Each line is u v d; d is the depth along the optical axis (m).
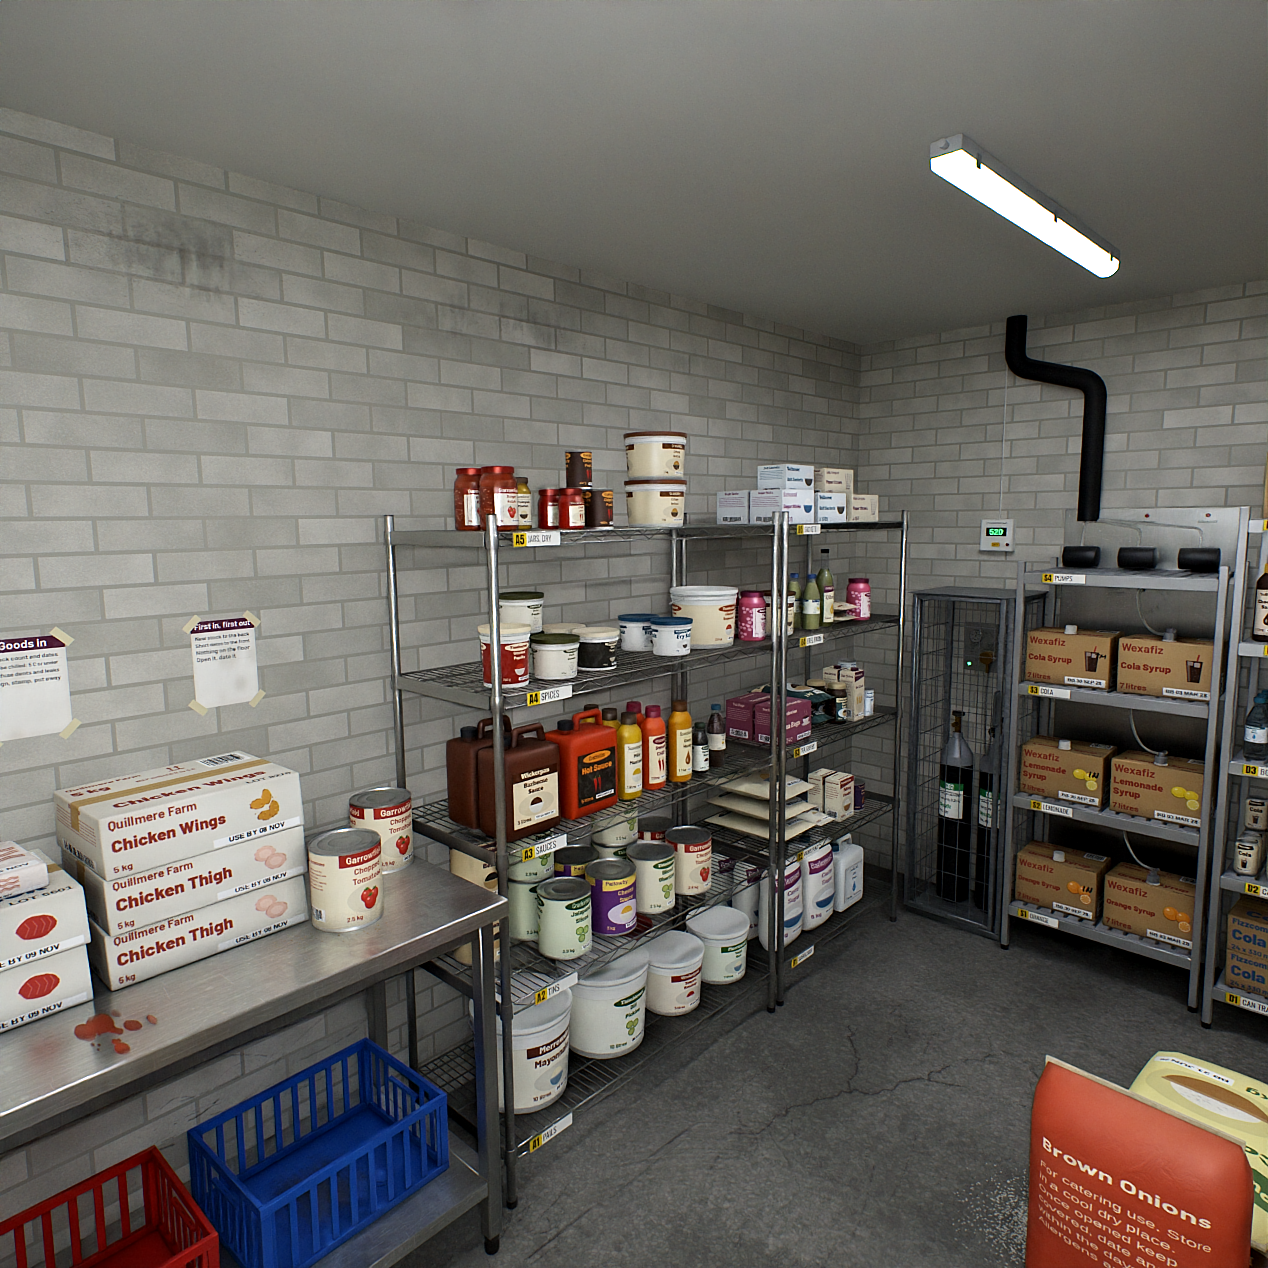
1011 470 3.761
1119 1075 2.780
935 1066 2.825
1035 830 3.849
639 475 2.567
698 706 3.481
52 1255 1.827
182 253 1.967
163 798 1.737
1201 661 3.040
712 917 3.121
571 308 2.820
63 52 1.519
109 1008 1.608
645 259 2.738
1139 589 3.421
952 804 3.868
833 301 3.311
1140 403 3.405
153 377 1.943
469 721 2.655
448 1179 2.106
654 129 1.821
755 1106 2.642
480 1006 2.042
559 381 2.807
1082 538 3.573
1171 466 3.356
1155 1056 2.099
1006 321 3.708
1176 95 1.716
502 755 2.116
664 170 2.037
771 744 3.004
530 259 2.682
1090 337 3.502
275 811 1.869
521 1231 2.197
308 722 2.274
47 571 1.828
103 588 1.905
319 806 2.317
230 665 2.115
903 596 3.627
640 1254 2.126
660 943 2.936
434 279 2.442
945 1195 2.300
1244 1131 1.826
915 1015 3.108
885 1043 2.947
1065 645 3.338
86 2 1.374
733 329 3.447
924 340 3.966
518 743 2.297
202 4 1.377
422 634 2.506
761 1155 2.443
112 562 1.913
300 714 2.257
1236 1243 1.432
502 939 2.172
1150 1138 1.508
